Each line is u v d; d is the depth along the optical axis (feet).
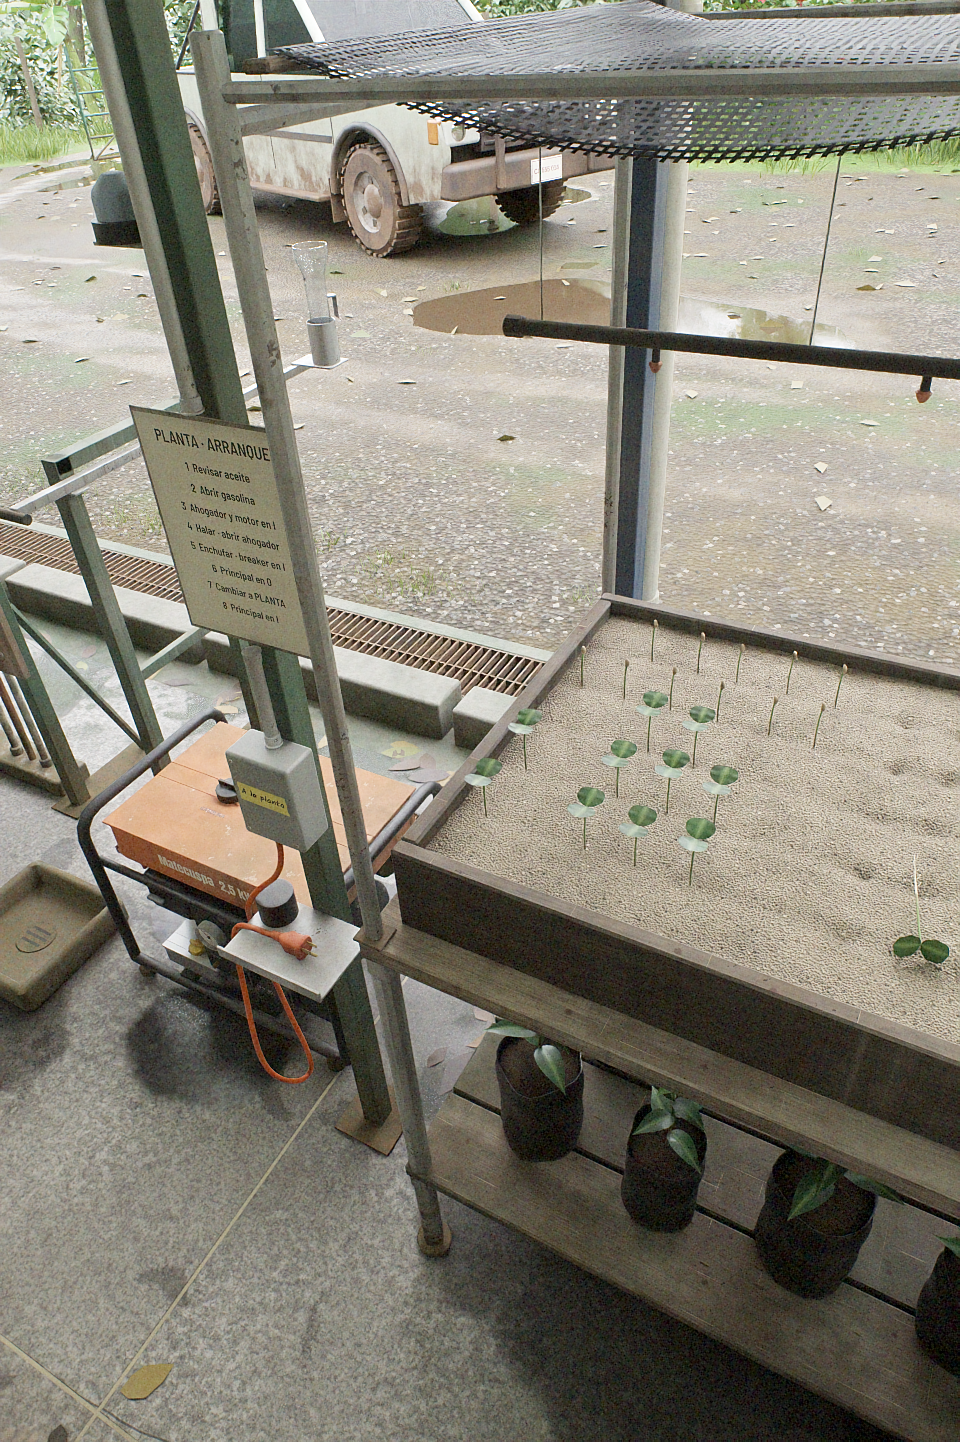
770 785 3.705
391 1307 5.010
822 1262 3.897
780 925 3.152
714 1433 4.501
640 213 4.843
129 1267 5.244
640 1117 4.346
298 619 3.418
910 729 3.951
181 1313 5.045
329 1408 4.669
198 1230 5.380
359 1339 4.900
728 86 1.506
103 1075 6.195
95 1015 6.567
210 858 5.726
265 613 3.489
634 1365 4.739
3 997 6.681
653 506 6.089
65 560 12.034
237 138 1.996
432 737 8.780
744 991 2.918
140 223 2.664
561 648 4.394
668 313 5.360
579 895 3.307
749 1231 4.401
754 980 2.905
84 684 8.001
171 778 6.337
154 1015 6.539
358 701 9.007
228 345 2.993
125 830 5.963
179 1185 5.591
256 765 3.795
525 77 1.650
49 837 8.008
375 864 5.909
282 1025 6.257
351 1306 5.025
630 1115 4.871
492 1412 4.618
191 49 1.901
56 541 12.490
